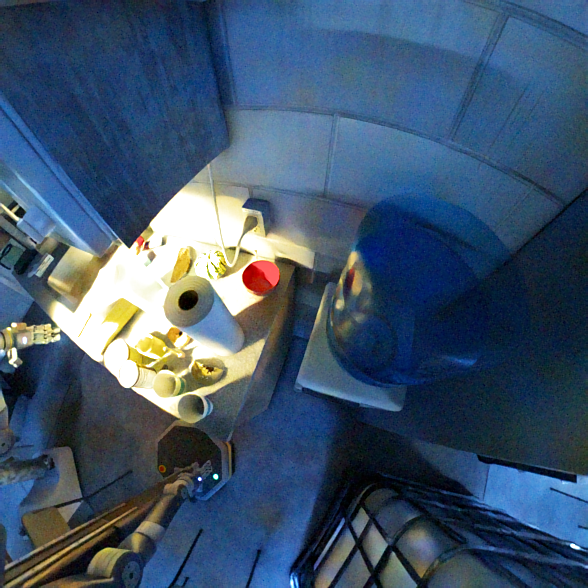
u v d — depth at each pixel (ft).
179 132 0.851
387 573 1.115
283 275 2.400
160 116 0.699
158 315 2.201
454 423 1.293
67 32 0.212
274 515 3.162
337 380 1.640
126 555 0.614
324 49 0.637
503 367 1.013
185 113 0.820
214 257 2.205
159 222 2.591
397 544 1.340
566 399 0.497
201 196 1.911
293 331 4.855
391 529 1.600
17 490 2.481
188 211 2.191
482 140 0.697
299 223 1.847
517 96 0.437
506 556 0.672
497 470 3.012
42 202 0.419
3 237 2.112
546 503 2.172
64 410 3.974
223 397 1.796
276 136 1.174
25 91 0.216
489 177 0.833
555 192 0.636
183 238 2.749
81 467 3.281
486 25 0.297
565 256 0.658
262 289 2.238
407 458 3.591
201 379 1.801
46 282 2.531
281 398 4.425
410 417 2.002
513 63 0.349
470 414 1.163
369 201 1.388
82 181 0.514
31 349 4.812
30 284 2.552
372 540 1.690
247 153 1.352
